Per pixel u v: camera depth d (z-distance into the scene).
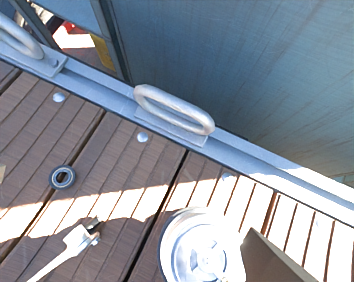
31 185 0.313
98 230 0.303
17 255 0.290
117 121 0.349
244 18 0.370
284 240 0.319
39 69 0.355
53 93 0.355
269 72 0.448
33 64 0.356
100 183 0.320
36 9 1.156
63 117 0.345
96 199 0.316
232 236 0.203
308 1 0.314
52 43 0.836
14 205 0.305
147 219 0.311
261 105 0.554
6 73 0.358
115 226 0.306
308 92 0.451
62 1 0.641
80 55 1.069
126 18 0.495
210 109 0.683
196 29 0.434
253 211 0.325
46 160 0.326
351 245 0.323
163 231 0.243
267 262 0.075
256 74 0.469
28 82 0.357
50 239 0.296
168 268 0.194
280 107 0.530
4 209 0.304
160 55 0.557
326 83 0.414
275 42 0.384
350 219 0.331
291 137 0.625
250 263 0.082
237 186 0.333
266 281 0.074
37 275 0.252
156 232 0.307
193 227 0.200
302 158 0.705
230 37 0.415
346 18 0.317
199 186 0.329
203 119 0.283
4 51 0.358
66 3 0.640
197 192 0.326
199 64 0.520
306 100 0.473
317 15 0.324
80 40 1.092
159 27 0.474
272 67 0.434
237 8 0.361
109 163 0.329
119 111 0.353
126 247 0.299
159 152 0.340
